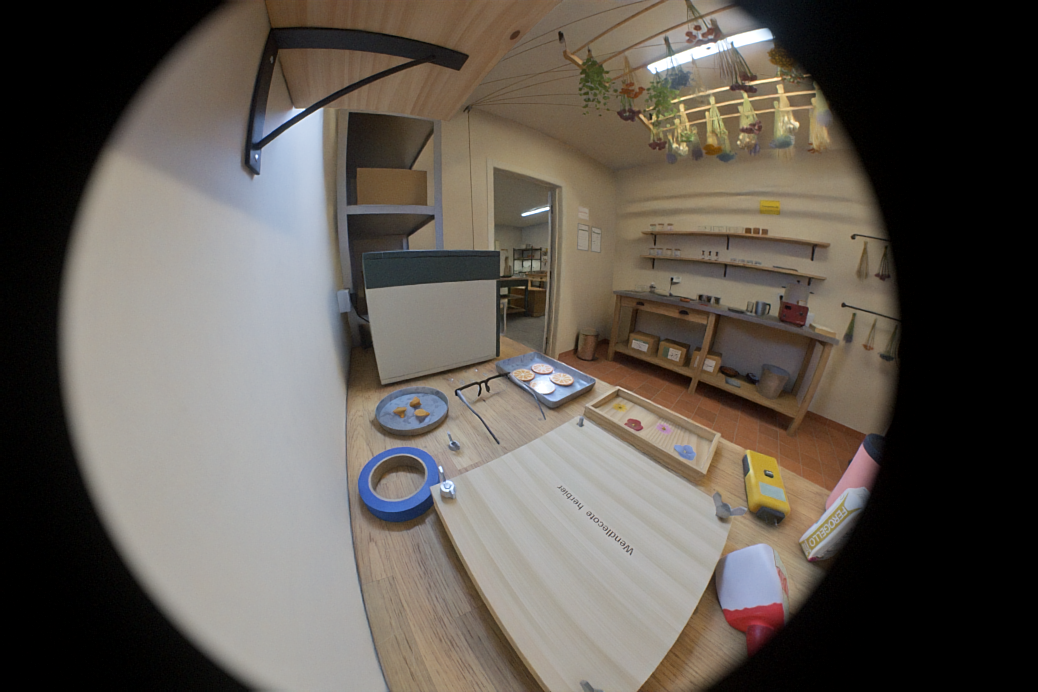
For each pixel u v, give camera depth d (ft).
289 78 0.370
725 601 0.227
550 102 4.279
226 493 0.184
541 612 0.336
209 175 0.199
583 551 0.483
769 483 0.485
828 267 2.272
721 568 0.319
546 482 0.755
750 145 1.953
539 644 0.259
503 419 1.374
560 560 0.469
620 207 8.426
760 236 3.767
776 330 4.053
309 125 0.805
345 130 1.928
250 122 0.270
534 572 0.445
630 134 5.046
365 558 0.557
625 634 0.235
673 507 0.541
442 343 1.893
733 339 5.435
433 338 1.840
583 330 8.639
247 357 0.354
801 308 2.773
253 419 0.328
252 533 0.196
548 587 0.399
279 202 0.565
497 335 2.158
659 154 5.730
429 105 0.710
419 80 0.550
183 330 0.177
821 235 2.259
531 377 1.836
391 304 1.601
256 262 0.426
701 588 0.263
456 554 0.609
